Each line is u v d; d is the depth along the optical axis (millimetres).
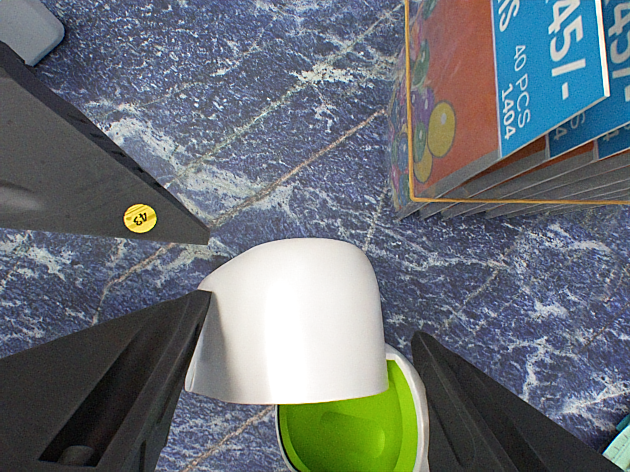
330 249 93
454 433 82
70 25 270
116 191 86
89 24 271
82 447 50
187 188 261
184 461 243
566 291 264
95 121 264
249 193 263
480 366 256
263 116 269
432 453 88
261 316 85
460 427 80
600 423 255
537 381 257
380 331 96
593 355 260
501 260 264
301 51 275
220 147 265
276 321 84
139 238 92
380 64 276
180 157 263
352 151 268
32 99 72
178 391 81
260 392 80
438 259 263
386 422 112
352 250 98
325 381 79
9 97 70
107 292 252
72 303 251
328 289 87
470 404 81
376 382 87
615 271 267
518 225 267
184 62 271
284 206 263
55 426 51
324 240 95
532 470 71
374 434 113
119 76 268
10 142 72
